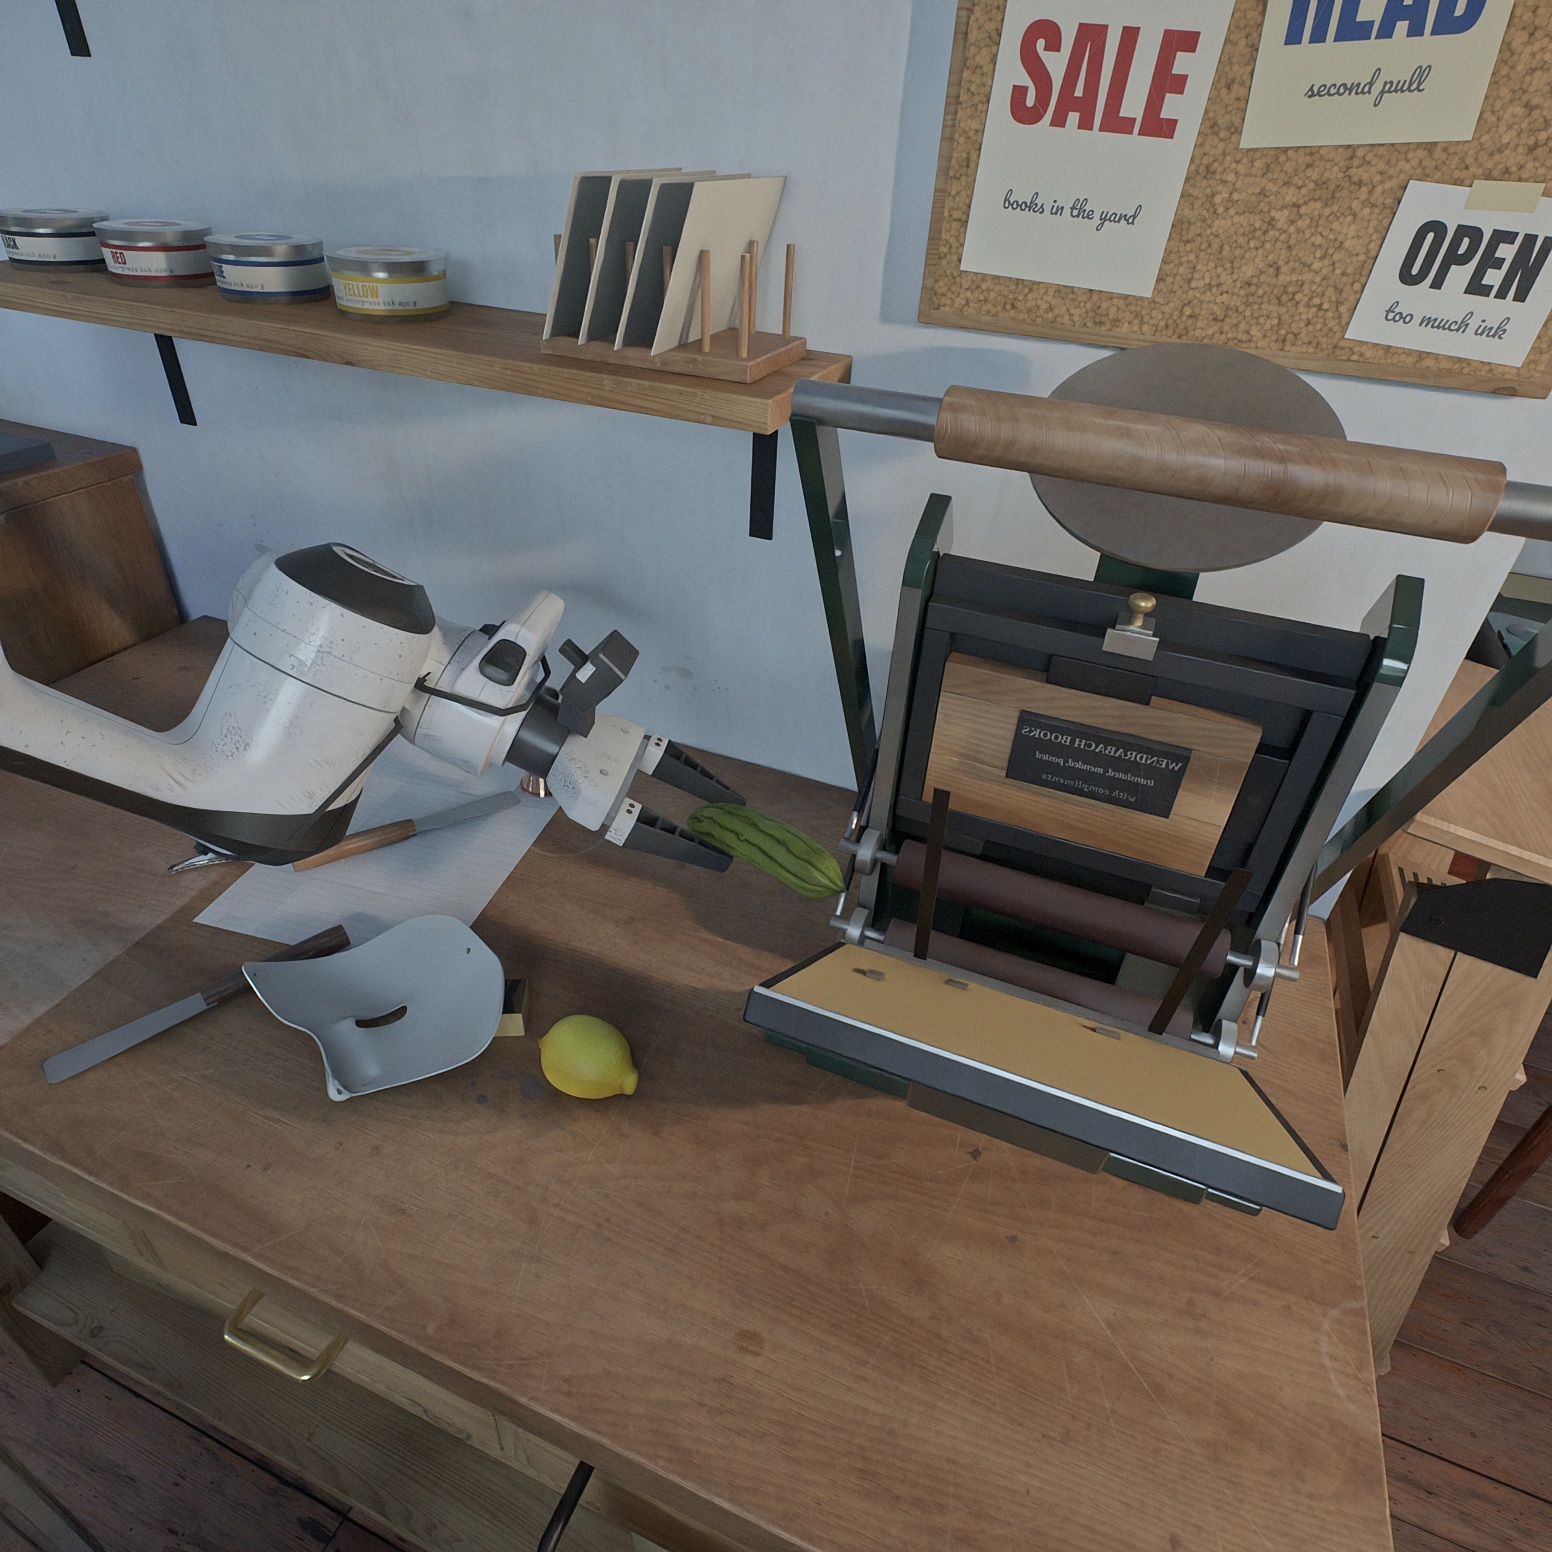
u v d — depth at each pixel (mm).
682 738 1007
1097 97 588
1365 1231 954
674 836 623
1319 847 550
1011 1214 589
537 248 789
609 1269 549
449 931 715
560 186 756
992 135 618
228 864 816
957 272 668
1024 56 591
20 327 1062
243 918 763
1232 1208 598
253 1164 591
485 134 757
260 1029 675
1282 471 348
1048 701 575
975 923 728
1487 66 518
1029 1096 366
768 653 911
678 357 647
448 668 597
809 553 840
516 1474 988
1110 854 614
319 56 775
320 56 775
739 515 847
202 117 843
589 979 730
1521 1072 830
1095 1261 568
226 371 983
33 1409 1172
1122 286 634
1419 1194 905
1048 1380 512
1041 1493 469
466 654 605
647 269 624
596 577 941
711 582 894
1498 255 556
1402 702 718
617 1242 562
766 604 884
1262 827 566
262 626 497
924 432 394
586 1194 586
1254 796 557
